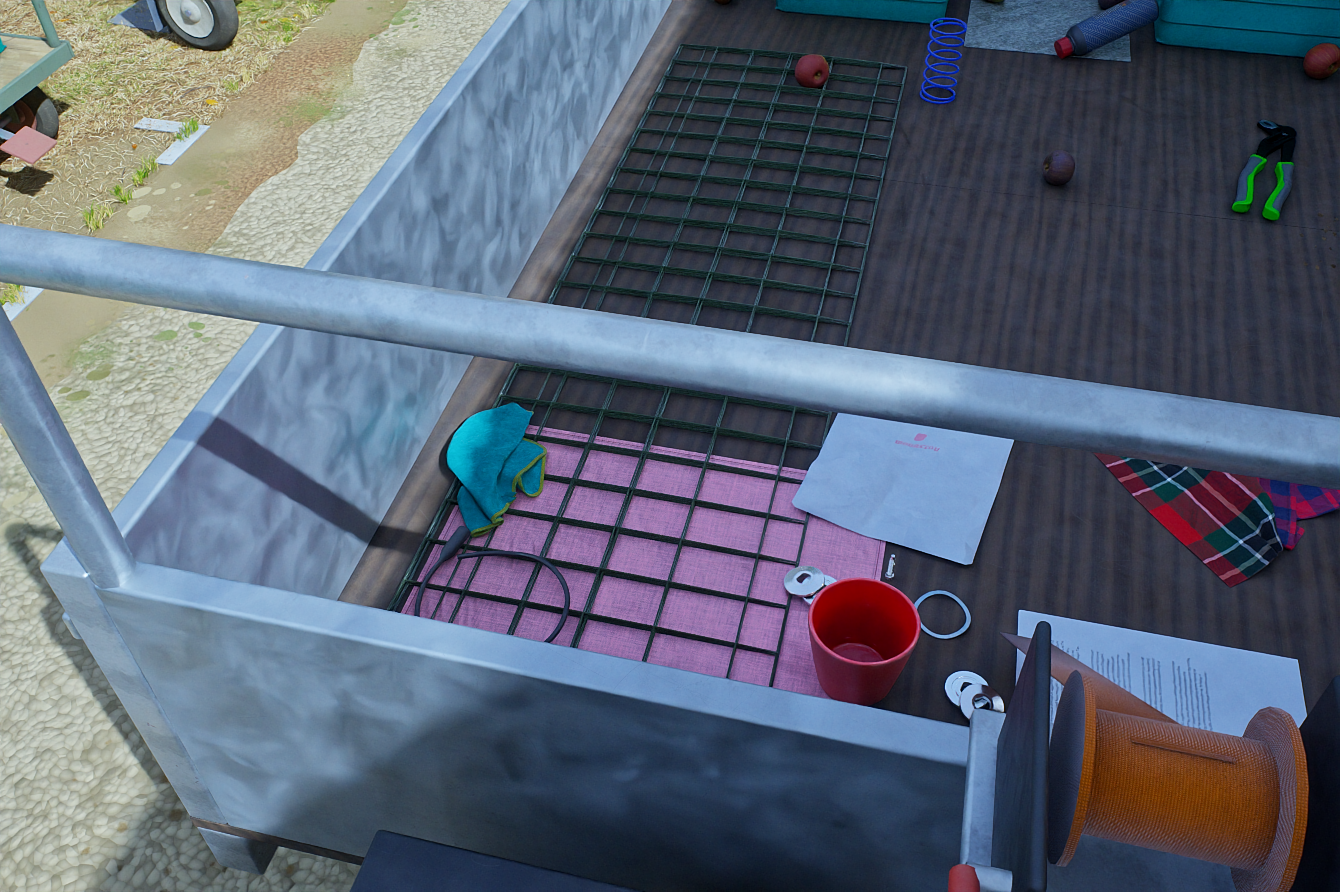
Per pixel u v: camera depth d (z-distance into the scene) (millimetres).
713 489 1408
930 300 1662
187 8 3421
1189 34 2163
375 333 606
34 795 1802
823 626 1202
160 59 3494
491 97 1494
